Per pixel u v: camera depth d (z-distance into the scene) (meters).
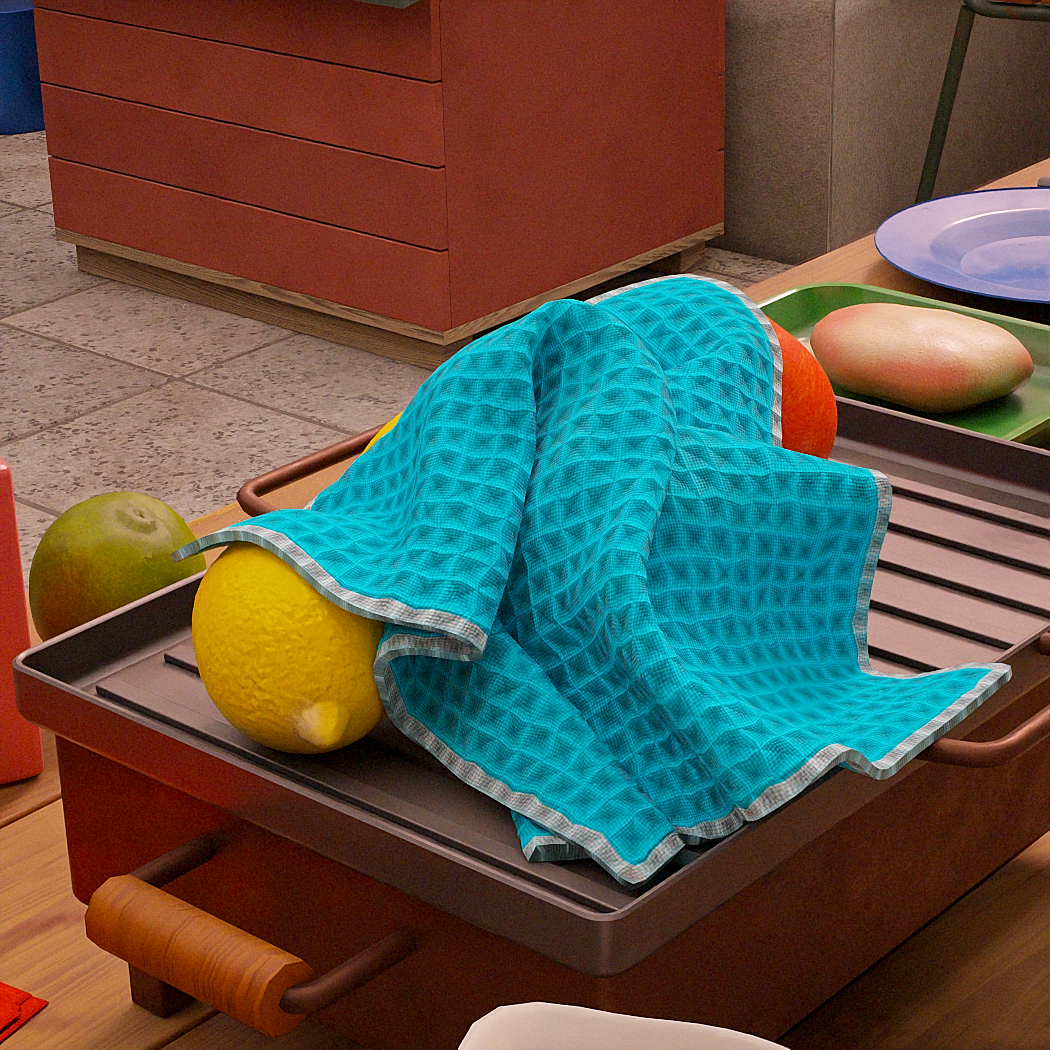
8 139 4.659
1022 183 1.655
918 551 0.876
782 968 0.725
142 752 0.745
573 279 3.615
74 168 3.837
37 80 4.671
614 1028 0.520
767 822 0.683
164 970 0.696
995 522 0.897
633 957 0.649
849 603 0.774
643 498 0.703
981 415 1.279
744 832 0.676
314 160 3.489
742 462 0.745
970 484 0.928
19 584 0.935
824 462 0.759
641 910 0.646
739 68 3.832
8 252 4.034
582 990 0.663
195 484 3.153
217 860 0.752
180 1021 0.821
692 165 3.763
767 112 3.824
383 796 0.726
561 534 0.719
